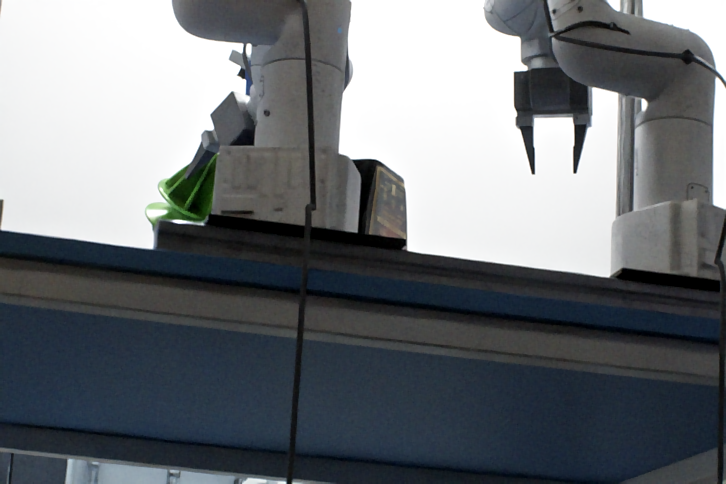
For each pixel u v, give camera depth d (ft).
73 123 8.107
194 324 5.071
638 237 5.530
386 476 7.902
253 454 7.784
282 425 7.149
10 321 5.678
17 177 7.982
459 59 8.652
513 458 7.572
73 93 8.143
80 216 8.008
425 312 5.157
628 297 5.349
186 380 6.400
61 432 7.606
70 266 4.941
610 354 5.263
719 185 7.674
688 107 5.676
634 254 5.529
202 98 8.286
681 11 8.347
